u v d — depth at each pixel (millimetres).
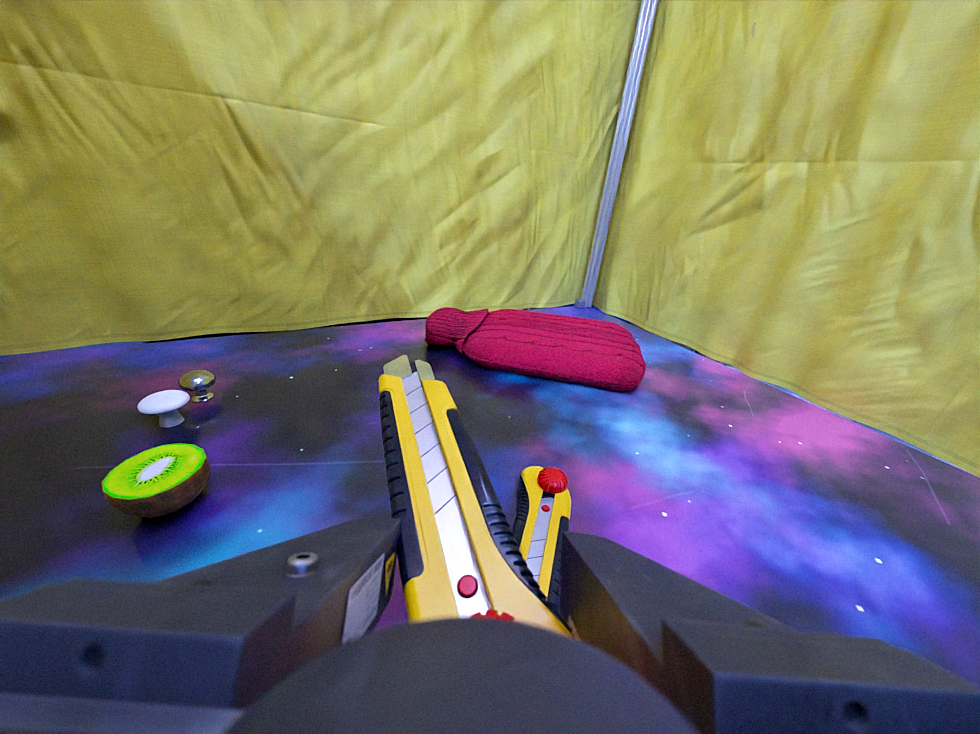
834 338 485
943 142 383
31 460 295
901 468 391
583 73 631
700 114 588
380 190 567
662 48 625
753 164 541
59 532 242
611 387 486
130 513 239
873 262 443
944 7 370
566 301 853
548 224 736
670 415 447
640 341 677
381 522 118
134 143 420
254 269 523
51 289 437
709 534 289
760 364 562
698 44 580
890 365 442
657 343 676
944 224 390
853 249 460
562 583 119
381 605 107
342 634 76
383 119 528
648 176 689
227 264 509
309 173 510
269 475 303
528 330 541
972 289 383
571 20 590
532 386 483
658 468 355
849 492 349
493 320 576
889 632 232
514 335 521
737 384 545
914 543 299
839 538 297
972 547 301
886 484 365
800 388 531
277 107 461
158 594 51
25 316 432
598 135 707
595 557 100
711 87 568
